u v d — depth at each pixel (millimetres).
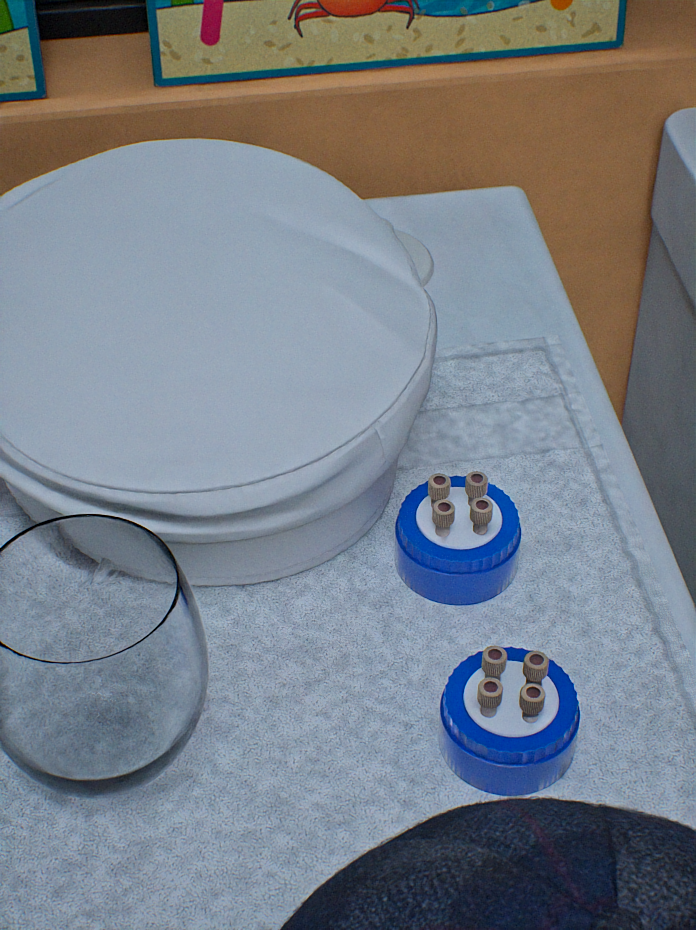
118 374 683
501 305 873
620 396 1289
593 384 828
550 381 826
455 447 792
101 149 1062
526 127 1102
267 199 762
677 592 729
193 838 636
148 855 630
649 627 711
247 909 614
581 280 1201
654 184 1151
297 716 677
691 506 1154
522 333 856
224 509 658
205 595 725
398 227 923
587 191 1146
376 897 497
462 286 885
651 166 1140
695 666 698
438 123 1089
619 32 1076
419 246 901
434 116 1084
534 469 781
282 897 617
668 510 1207
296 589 727
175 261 729
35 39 1015
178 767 659
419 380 707
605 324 1234
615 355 1258
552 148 1117
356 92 1063
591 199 1152
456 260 901
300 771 658
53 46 1088
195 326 699
